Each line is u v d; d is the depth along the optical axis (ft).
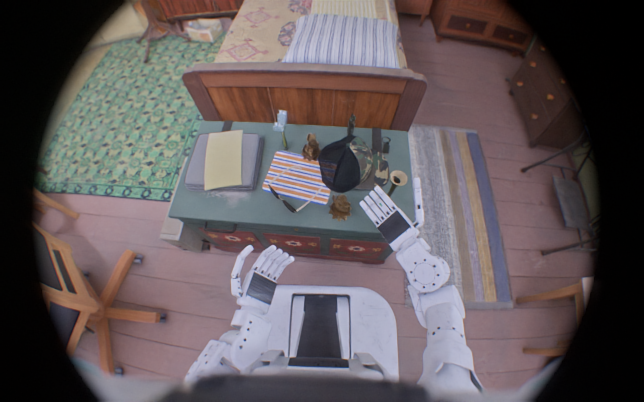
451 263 4.068
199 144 2.926
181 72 6.141
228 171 2.740
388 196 2.421
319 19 3.129
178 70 6.184
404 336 3.674
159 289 4.011
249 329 1.637
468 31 5.917
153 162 5.013
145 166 4.981
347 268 4.099
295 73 2.882
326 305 2.731
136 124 5.471
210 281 4.058
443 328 1.522
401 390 0.328
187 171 2.793
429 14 6.620
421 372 3.463
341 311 2.691
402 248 1.910
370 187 2.752
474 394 0.342
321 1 3.982
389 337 2.564
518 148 5.002
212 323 3.799
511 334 3.596
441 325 1.547
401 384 0.331
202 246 4.191
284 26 3.680
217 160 2.800
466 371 1.282
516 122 5.294
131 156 5.101
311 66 2.820
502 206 4.470
